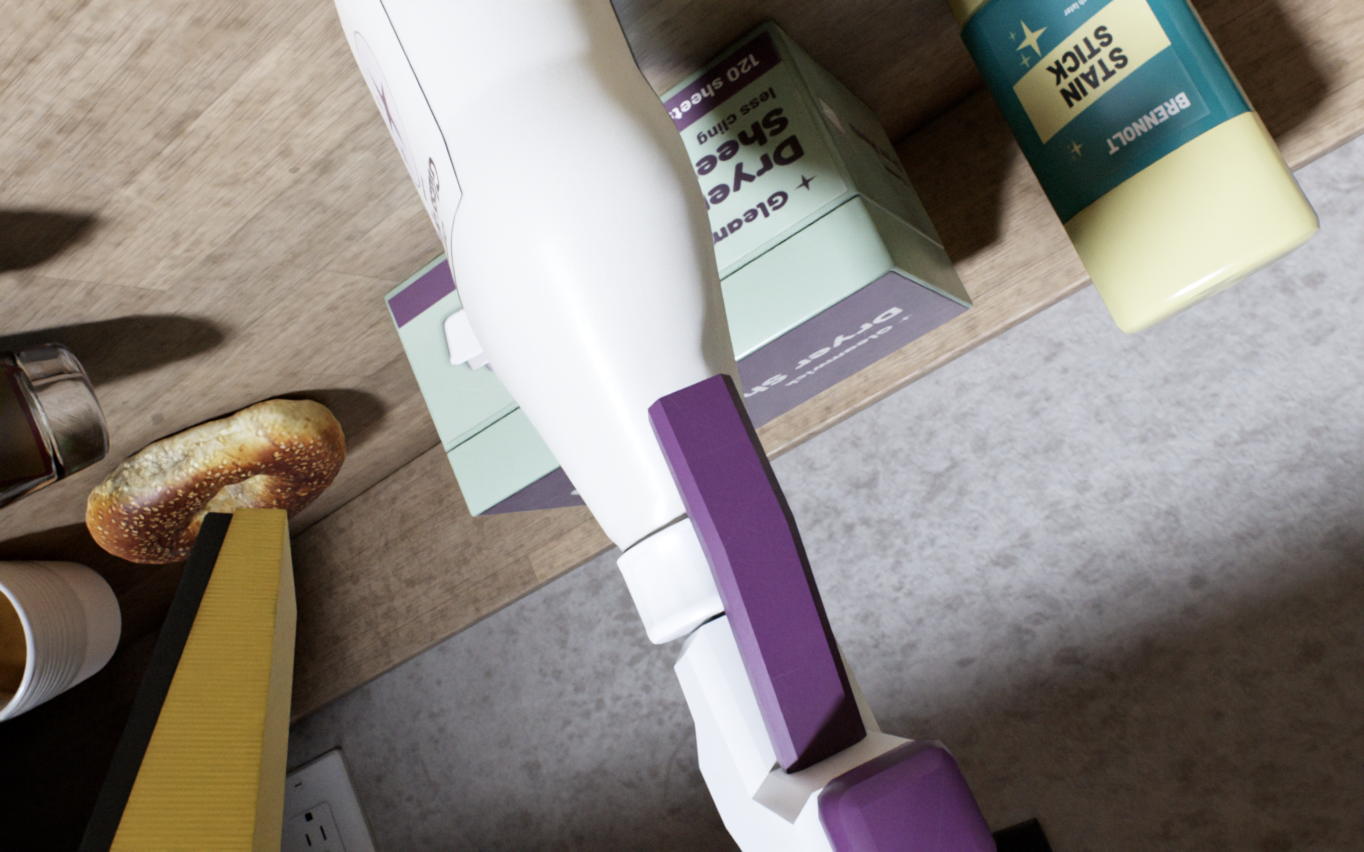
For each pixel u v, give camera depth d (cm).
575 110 19.1
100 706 71.7
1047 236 45.4
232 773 6.0
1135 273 35.0
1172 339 44.9
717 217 35.0
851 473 50.9
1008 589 47.8
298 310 38.8
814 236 33.7
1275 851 43.5
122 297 33.2
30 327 32.6
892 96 43.7
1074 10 35.4
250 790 6.0
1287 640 43.2
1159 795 45.3
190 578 7.2
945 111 47.2
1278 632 43.3
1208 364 44.3
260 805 6.1
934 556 49.3
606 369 19.8
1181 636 44.9
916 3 37.6
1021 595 47.6
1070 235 36.6
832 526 51.3
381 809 63.5
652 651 55.6
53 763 73.9
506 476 38.3
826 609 51.5
